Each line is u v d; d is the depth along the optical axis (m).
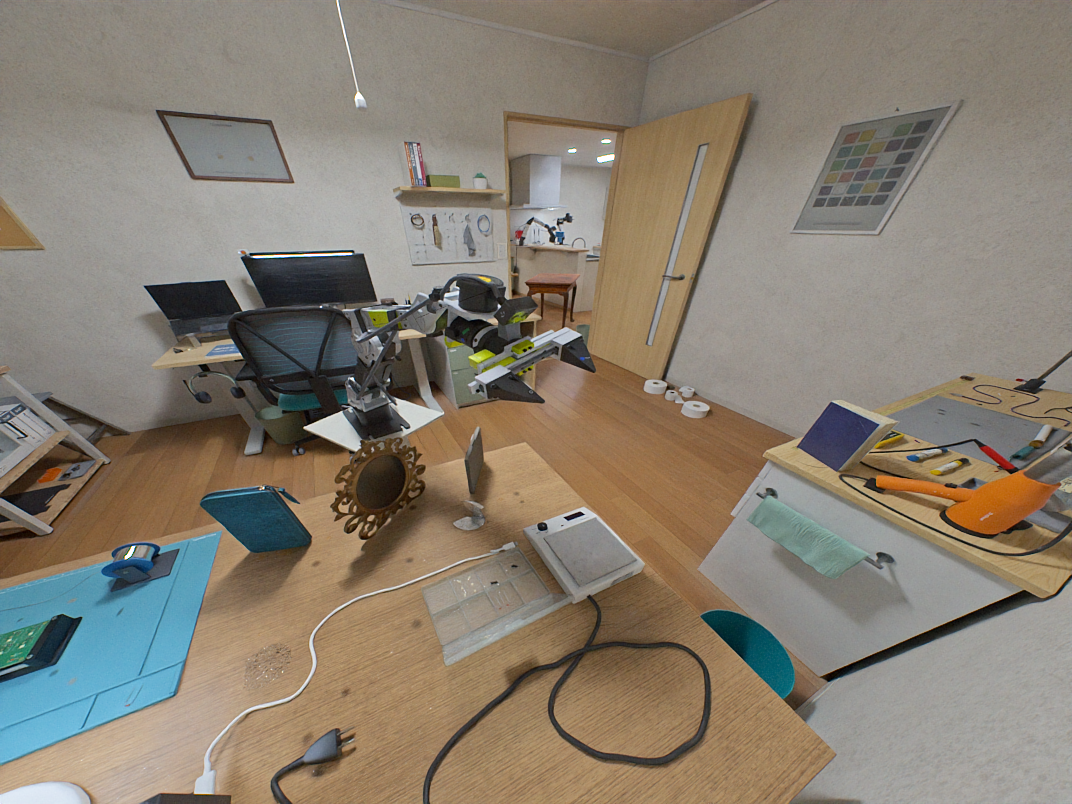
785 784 0.347
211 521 1.458
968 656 0.529
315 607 0.509
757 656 0.892
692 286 2.275
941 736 0.382
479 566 0.569
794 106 1.550
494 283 0.447
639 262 2.448
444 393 2.535
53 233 1.500
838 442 0.767
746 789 0.344
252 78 1.471
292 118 1.588
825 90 1.449
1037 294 1.169
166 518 1.473
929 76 1.215
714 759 0.363
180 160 1.525
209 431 2.094
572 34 1.778
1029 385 1.147
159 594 0.525
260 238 1.797
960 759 0.328
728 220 1.949
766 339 1.978
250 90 1.488
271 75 1.487
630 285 2.592
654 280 2.386
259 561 0.579
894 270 1.444
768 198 1.749
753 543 0.997
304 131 1.629
